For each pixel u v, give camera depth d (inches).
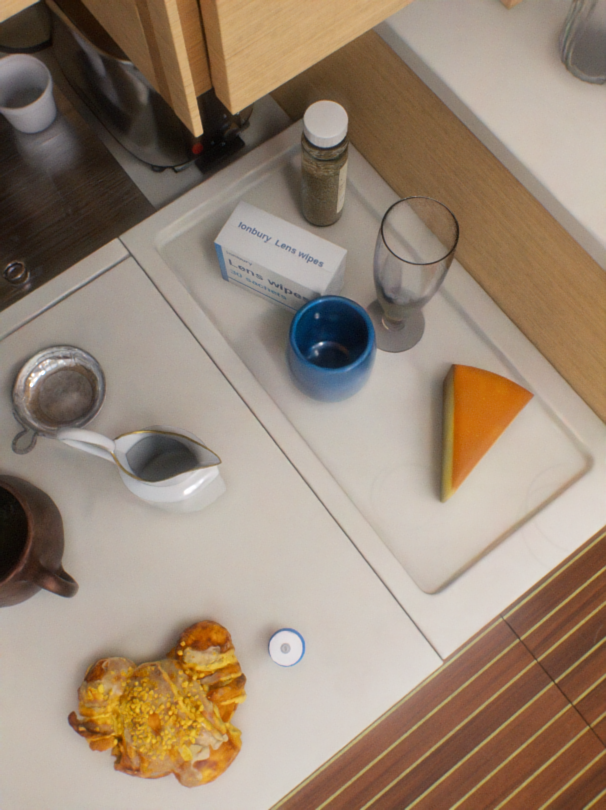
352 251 29.80
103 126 34.00
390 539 26.57
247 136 33.84
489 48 22.68
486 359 28.50
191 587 25.53
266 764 23.96
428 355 28.55
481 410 25.66
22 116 29.71
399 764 57.05
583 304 23.80
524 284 26.06
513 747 57.38
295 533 26.05
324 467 26.73
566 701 58.32
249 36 16.46
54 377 27.52
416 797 56.40
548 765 57.02
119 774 23.88
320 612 25.29
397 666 24.80
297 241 26.60
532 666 59.05
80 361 27.49
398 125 26.66
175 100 17.67
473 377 26.00
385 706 24.45
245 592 25.48
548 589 60.73
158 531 26.07
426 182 27.46
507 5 22.98
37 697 24.53
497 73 22.42
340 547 25.91
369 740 57.53
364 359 24.56
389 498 26.99
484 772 56.89
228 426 27.14
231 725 23.71
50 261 29.37
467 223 26.79
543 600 60.48
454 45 22.71
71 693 24.57
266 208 30.35
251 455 26.84
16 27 35.56
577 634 59.73
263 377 28.30
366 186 29.96
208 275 29.50
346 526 26.11
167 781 23.82
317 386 25.37
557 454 27.45
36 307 28.47
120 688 23.14
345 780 56.73
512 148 21.70
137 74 27.31
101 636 25.08
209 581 25.58
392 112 26.46
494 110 22.05
